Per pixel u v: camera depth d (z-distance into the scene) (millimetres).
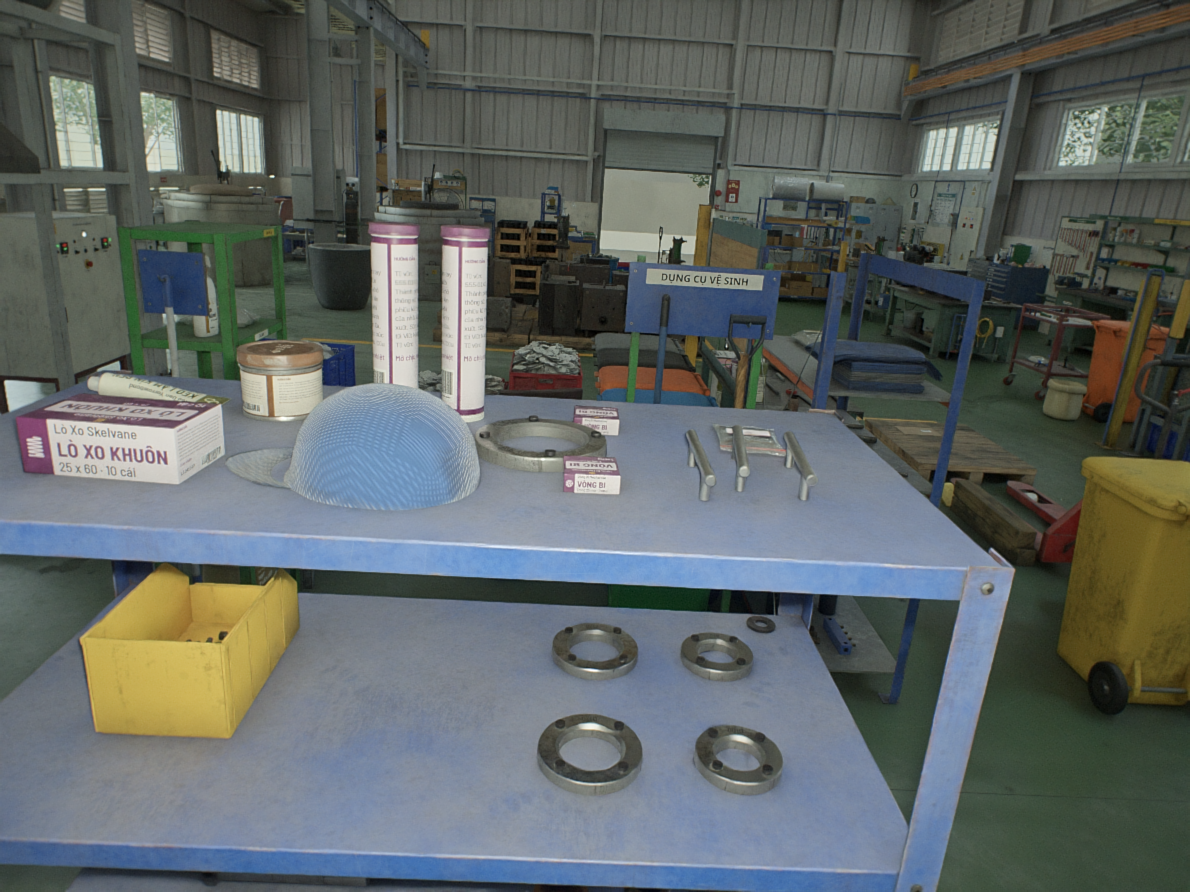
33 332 5341
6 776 835
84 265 5599
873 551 708
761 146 18806
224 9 22525
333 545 671
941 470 2815
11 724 910
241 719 932
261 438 897
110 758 869
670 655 1127
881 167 18983
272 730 928
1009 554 4441
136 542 668
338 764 881
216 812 806
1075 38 11889
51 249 4501
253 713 954
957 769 745
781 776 901
